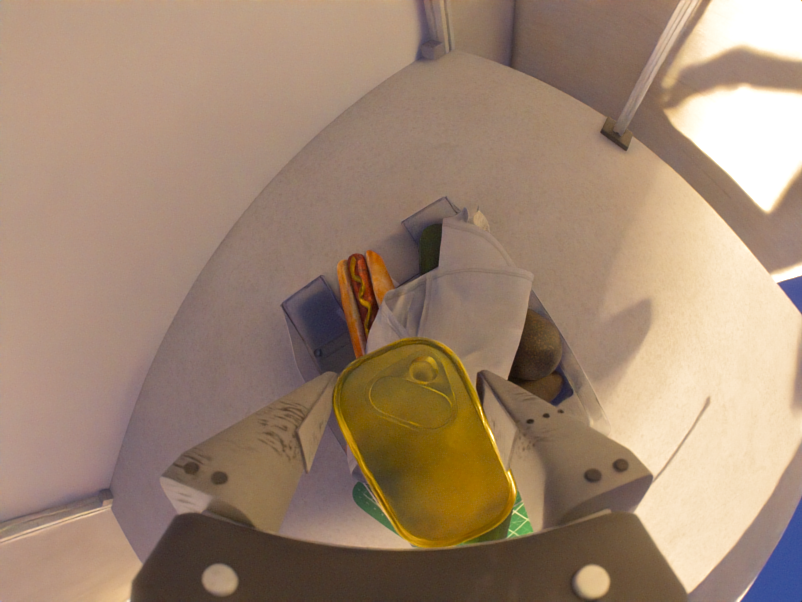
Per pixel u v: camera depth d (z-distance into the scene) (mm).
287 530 312
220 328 403
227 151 338
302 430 80
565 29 538
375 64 412
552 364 227
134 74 147
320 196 416
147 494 372
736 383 206
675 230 289
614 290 301
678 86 394
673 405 241
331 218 402
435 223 315
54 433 231
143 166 236
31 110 81
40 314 176
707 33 217
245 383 374
